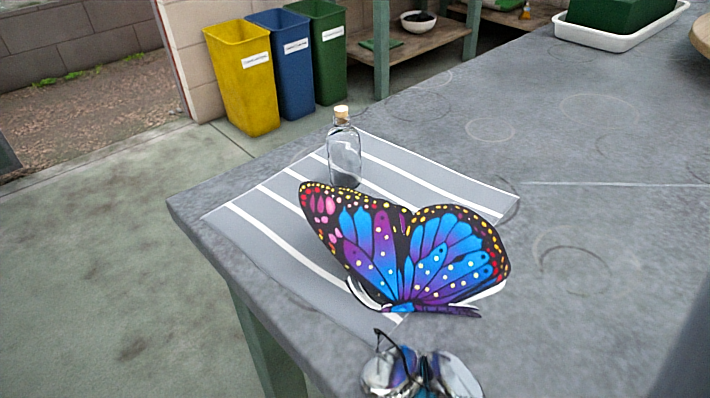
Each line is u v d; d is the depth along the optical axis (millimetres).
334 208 404
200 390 1326
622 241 469
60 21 2952
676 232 476
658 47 840
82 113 2682
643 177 548
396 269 400
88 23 3058
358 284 439
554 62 809
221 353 1416
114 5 3108
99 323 1522
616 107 679
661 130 626
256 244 486
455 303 408
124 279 1668
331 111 2572
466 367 358
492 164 582
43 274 1704
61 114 2683
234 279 455
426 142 627
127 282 1656
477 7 2778
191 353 1421
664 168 560
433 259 396
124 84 2967
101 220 1928
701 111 660
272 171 590
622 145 602
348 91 2753
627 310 405
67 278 1683
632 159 577
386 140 635
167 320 1520
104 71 3144
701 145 594
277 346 703
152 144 2380
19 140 2472
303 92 2447
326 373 370
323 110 2584
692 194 521
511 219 501
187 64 2312
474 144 618
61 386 1353
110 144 2403
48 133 2517
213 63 2304
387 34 2392
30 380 1373
